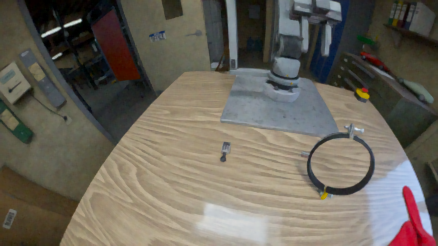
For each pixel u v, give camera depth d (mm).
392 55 488
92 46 5029
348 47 1118
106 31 1437
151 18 944
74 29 4009
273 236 196
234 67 518
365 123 350
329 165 279
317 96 484
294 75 402
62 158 674
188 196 286
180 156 373
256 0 2686
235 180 304
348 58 821
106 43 1644
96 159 1049
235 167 330
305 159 311
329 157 296
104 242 185
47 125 533
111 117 1956
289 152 336
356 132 331
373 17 563
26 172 329
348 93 517
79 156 851
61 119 656
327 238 156
